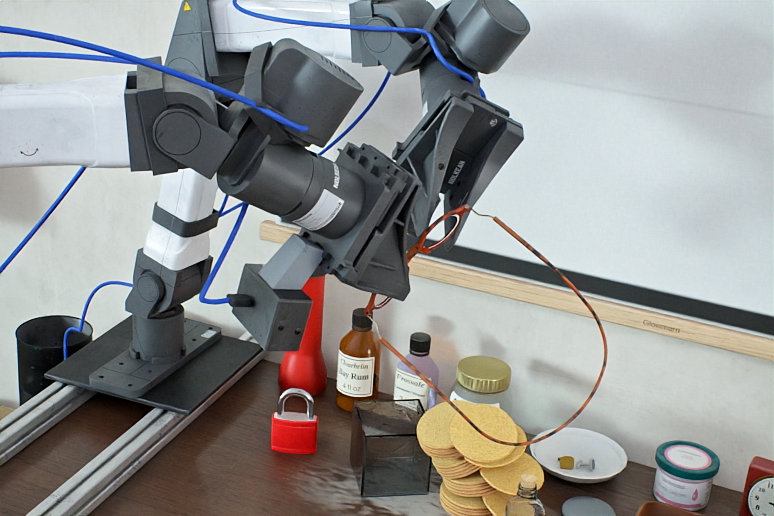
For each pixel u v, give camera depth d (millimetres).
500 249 1426
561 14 1307
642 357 1413
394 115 1427
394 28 1127
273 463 1370
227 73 1277
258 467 1360
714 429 1404
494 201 1409
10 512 1247
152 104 846
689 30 1257
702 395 1397
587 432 1439
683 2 1250
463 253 1447
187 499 1292
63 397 1416
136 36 1560
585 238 1377
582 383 1455
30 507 1258
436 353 1526
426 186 1079
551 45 1322
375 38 1157
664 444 1367
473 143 1095
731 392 1381
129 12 1553
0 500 1266
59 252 1731
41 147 856
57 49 1618
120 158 859
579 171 1355
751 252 1304
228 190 896
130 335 1560
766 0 1216
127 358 1480
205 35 1259
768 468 1285
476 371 1404
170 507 1276
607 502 1344
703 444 1416
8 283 1792
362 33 1164
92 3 1572
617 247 1365
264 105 856
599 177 1347
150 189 1629
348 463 1381
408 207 962
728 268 1320
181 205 1378
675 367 1400
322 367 1522
